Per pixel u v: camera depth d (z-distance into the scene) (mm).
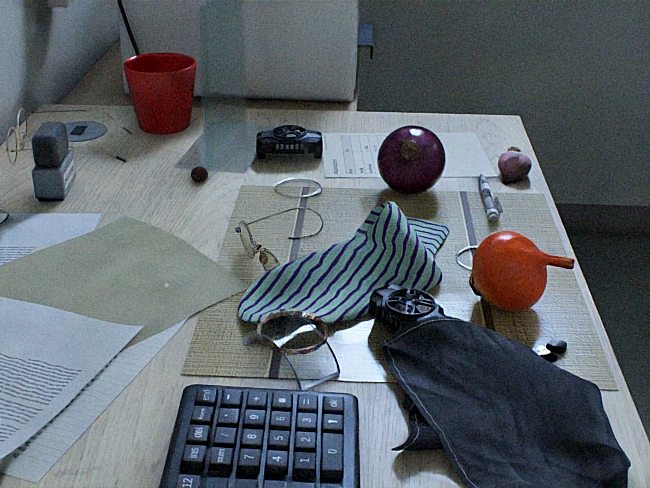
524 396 690
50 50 1367
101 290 852
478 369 719
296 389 726
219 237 957
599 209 2530
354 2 1321
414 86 2390
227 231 966
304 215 1001
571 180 2494
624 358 2025
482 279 804
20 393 715
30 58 1286
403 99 2408
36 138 998
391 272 862
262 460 628
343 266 854
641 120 2402
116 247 926
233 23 1343
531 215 1006
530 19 2291
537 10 2279
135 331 788
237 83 1386
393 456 657
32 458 650
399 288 800
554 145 2448
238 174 1102
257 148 1132
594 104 2388
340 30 1340
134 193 1052
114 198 1040
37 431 666
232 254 921
